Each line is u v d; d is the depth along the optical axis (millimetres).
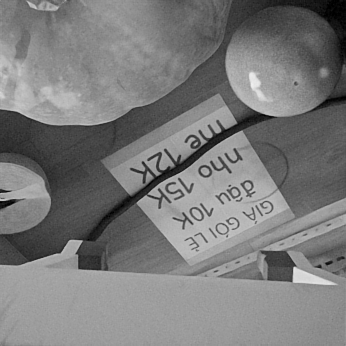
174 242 403
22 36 196
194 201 379
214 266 1526
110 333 90
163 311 98
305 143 353
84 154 351
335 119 342
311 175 369
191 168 361
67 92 215
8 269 119
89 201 375
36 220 340
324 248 1385
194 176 365
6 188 323
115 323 93
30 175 318
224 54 312
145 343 86
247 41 257
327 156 360
